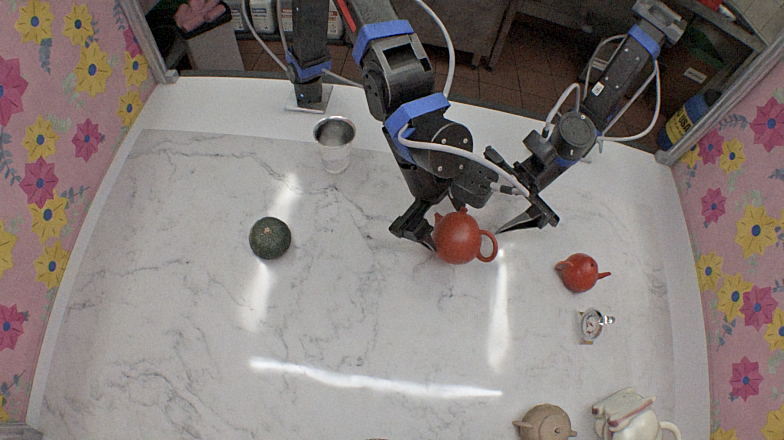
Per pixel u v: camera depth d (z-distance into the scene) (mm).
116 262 568
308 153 695
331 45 1907
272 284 579
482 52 1721
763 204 462
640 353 559
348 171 683
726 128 567
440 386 527
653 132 1860
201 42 1335
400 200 663
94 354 490
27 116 401
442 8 1521
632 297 609
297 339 544
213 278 574
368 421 497
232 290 568
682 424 495
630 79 444
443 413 508
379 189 670
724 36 1416
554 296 602
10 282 406
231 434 468
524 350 557
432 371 536
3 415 361
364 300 579
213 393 493
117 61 598
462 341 560
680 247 671
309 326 554
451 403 515
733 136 546
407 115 371
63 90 470
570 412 511
